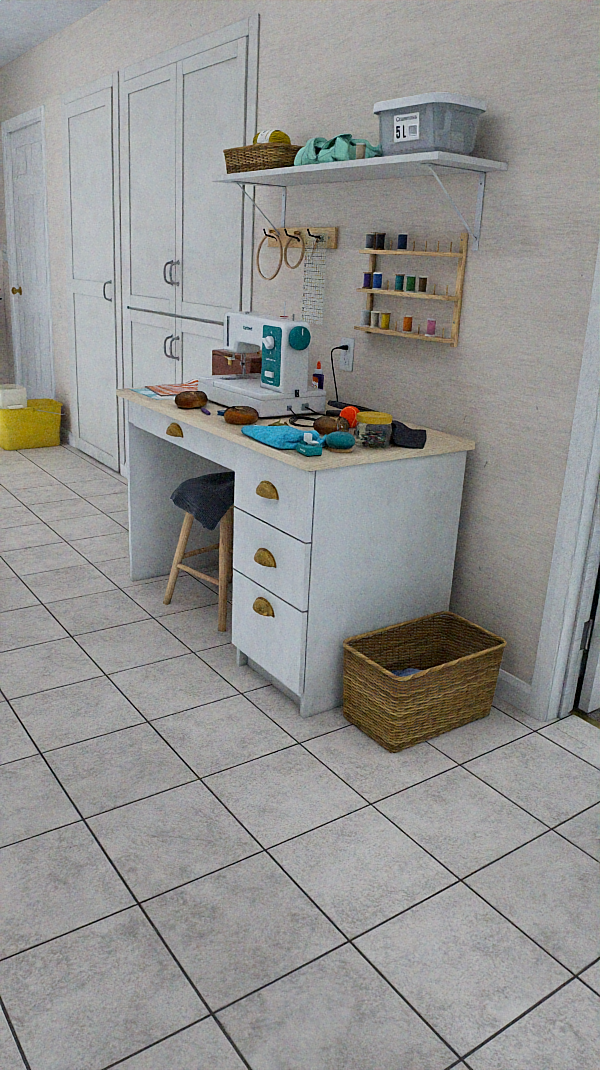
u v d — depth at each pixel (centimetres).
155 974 141.6
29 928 149.8
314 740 215.3
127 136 386.7
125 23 375.3
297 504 207.2
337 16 253.5
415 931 153.9
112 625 275.7
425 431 239.0
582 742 219.3
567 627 220.1
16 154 544.4
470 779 201.5
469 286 227.1
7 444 502.4
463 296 229.6
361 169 226.3
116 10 381.1
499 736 220.8
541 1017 136.0
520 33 198.8
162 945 147.9
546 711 227.8
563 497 210.3
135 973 141.6
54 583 307.7
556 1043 131.2
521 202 207.7
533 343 212.1
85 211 445.8
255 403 245.5
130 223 399.9
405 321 243.3
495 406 226.4
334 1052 128.5
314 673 222.3
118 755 204.6
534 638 227.7
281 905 159.0
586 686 230.7
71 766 199.1
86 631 270.4
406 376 254.5
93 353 467.0
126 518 386.2
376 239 248.1
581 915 159.0
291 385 247.5
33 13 408.6
